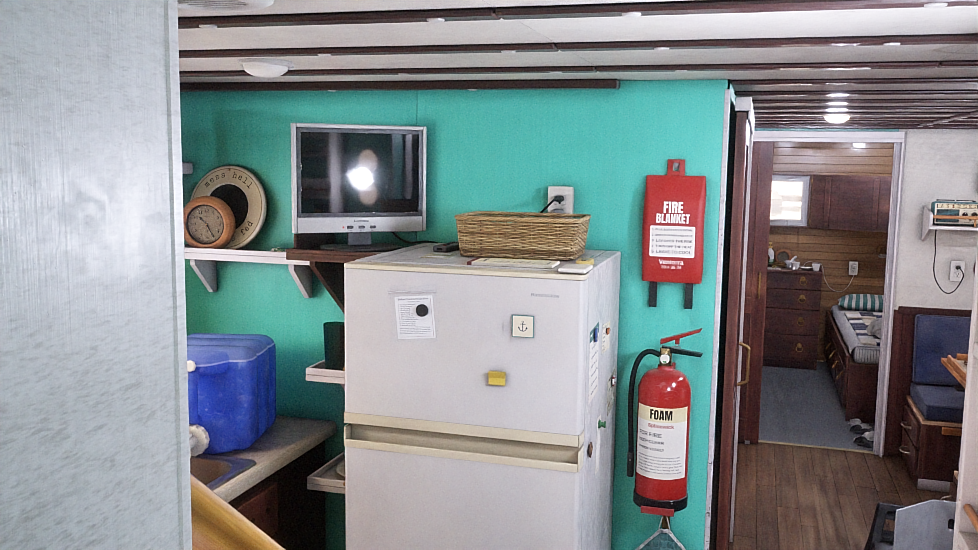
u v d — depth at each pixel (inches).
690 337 101.71
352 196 104.28
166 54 24.01
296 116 112.27
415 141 106.25
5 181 19.12
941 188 207.04
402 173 106.14
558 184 103.95
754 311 220.02
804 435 231.76
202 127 116.18
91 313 21.80
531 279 82.05
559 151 103.48
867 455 216.80
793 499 187.87
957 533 42.67
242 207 114.21
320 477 107.63
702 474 103.11
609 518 103.61
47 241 20.33
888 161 305.28
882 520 93.83
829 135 210.31
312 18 55.83
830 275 314.65
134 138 22.98
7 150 19.13
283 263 108.95
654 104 99.89
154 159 23.78
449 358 85.20
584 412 84.18
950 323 206.37
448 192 107.82
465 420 85.46
